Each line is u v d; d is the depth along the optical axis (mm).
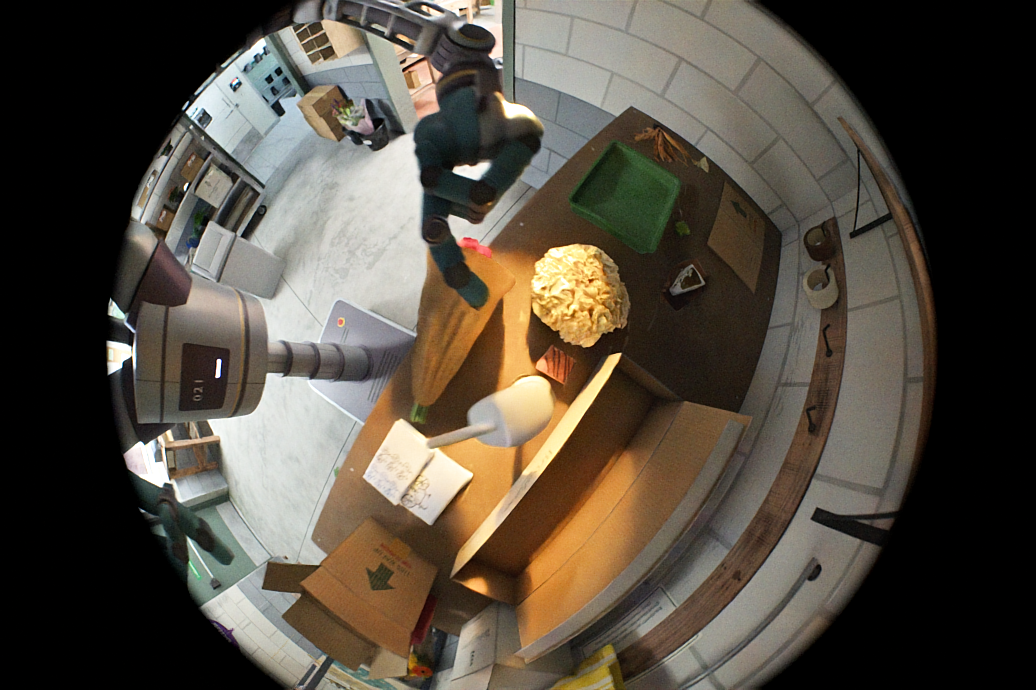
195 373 195
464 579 387
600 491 476
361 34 473
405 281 1449
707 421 336
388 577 340
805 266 440
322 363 770
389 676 122
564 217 558
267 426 1312
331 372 838
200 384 210
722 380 532
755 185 557
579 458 504
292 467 1293
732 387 531
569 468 501
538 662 258
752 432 443
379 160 1544
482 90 135
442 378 461
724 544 312
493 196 220
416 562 437
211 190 699
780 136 311
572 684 175
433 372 447
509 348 525
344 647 168
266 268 1238
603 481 494
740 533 296
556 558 415
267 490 1245
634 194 569
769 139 358
